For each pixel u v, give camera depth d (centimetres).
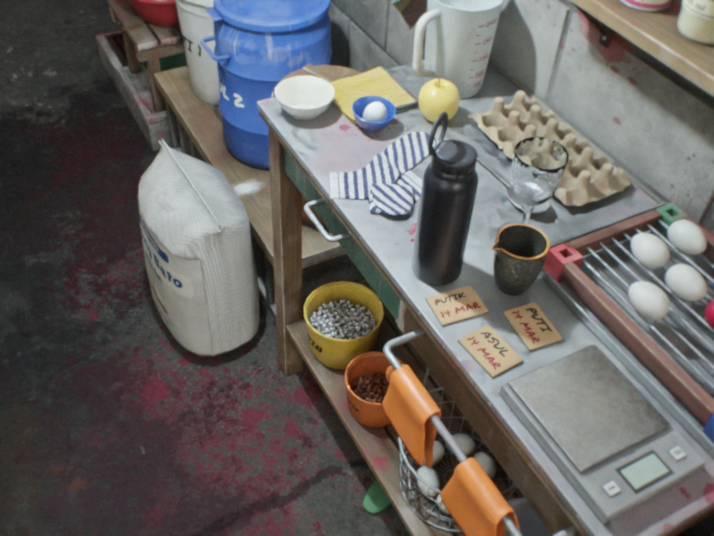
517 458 105.3
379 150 138.6
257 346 208.1
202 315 187.9
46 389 195.5
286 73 191.4
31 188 249.8
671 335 110.2
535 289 115.9
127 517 172.4
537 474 96.6
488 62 163.9
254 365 203.6
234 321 194.2
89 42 315.4
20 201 245.2
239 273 185.7
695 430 97.0
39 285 220.3
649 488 90.5
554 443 94.3
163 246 180.4
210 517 173.2
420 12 170.0
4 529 169.2
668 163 128.4
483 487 100.1
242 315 194.5
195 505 175.1
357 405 164.1
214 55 190.7
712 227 124.5
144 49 244.2
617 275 113.6
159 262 185.2
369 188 129.7
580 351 103.8
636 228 121.2
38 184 251.4
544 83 149.8
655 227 124.2
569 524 98.5
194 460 183.1
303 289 198.7
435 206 105.3
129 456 183.1
